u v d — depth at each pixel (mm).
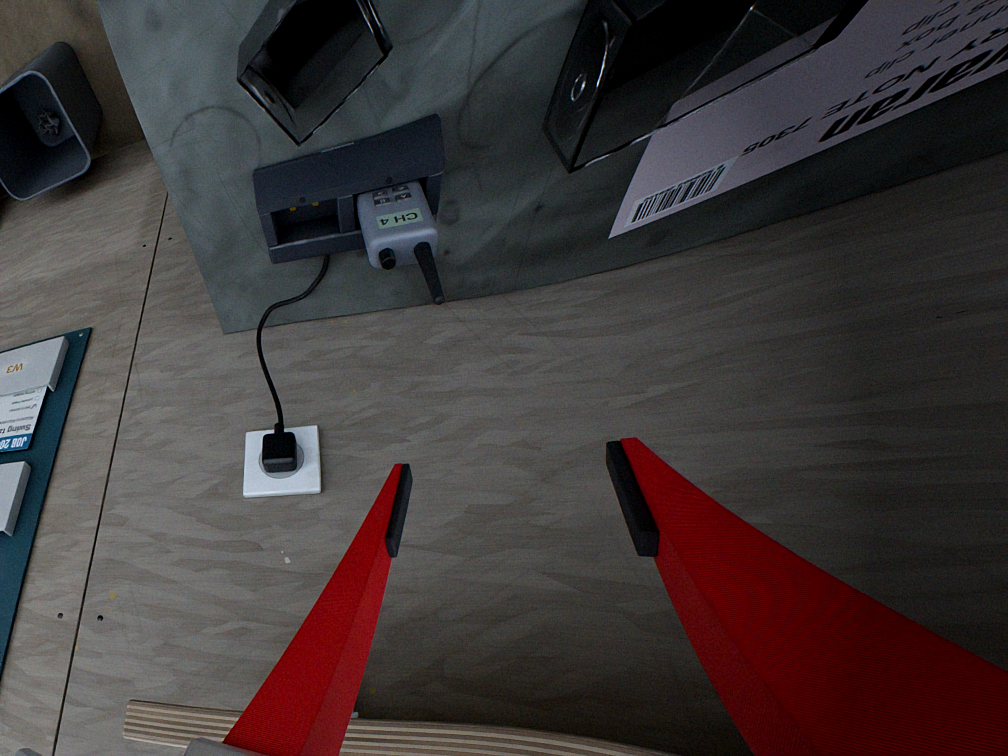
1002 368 324
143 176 1024
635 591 322
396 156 362
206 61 356
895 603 287
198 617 479
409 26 321
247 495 511
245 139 408
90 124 1018
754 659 52
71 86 950
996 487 300
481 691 336
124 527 570
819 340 359
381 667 381
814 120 359
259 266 538
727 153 370
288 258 464
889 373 338
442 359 488
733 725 280
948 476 306
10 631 563
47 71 866
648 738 287
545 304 461
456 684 347
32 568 600
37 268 994
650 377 386
